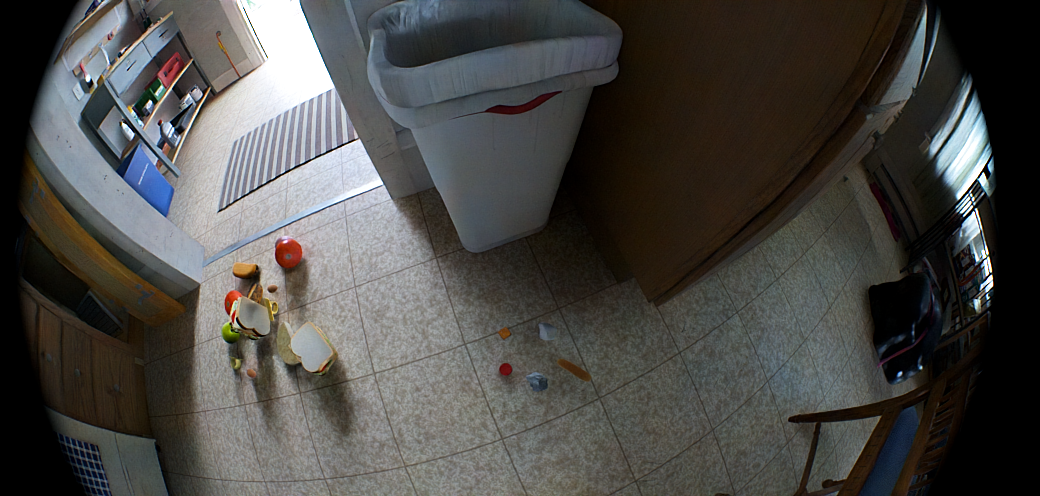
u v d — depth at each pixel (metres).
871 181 1.023
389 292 0.787
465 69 0.308
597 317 0.749
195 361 0.650
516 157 0.518
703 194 0.398
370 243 0.855
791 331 0.684
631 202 0.603
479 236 0.743
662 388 0.655
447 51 0.533
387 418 0.636
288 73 1.414
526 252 0.835
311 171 0.999
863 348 0.595
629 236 0.656
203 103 1.469
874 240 0.818
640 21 0.362
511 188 0.606
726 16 0.227
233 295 0.710
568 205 0.902
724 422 0.592
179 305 0.702
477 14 0.482
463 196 0.564
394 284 0.797
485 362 0.704
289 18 2.092
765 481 0.476
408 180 0.871
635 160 0.538
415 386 0.676
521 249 0.839
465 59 0.301
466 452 0.603
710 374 0.659
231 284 0.790
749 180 0.305
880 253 0.780
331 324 0.743
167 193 0.961
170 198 0.985
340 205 0.921
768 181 0.275
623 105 0.505
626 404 0.644
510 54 0.312
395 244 0.852
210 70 1.332
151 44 0.617
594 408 0.645
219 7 0.995
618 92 0.501
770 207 0.289
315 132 1.098
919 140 0.497
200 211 0.948
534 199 0.682
